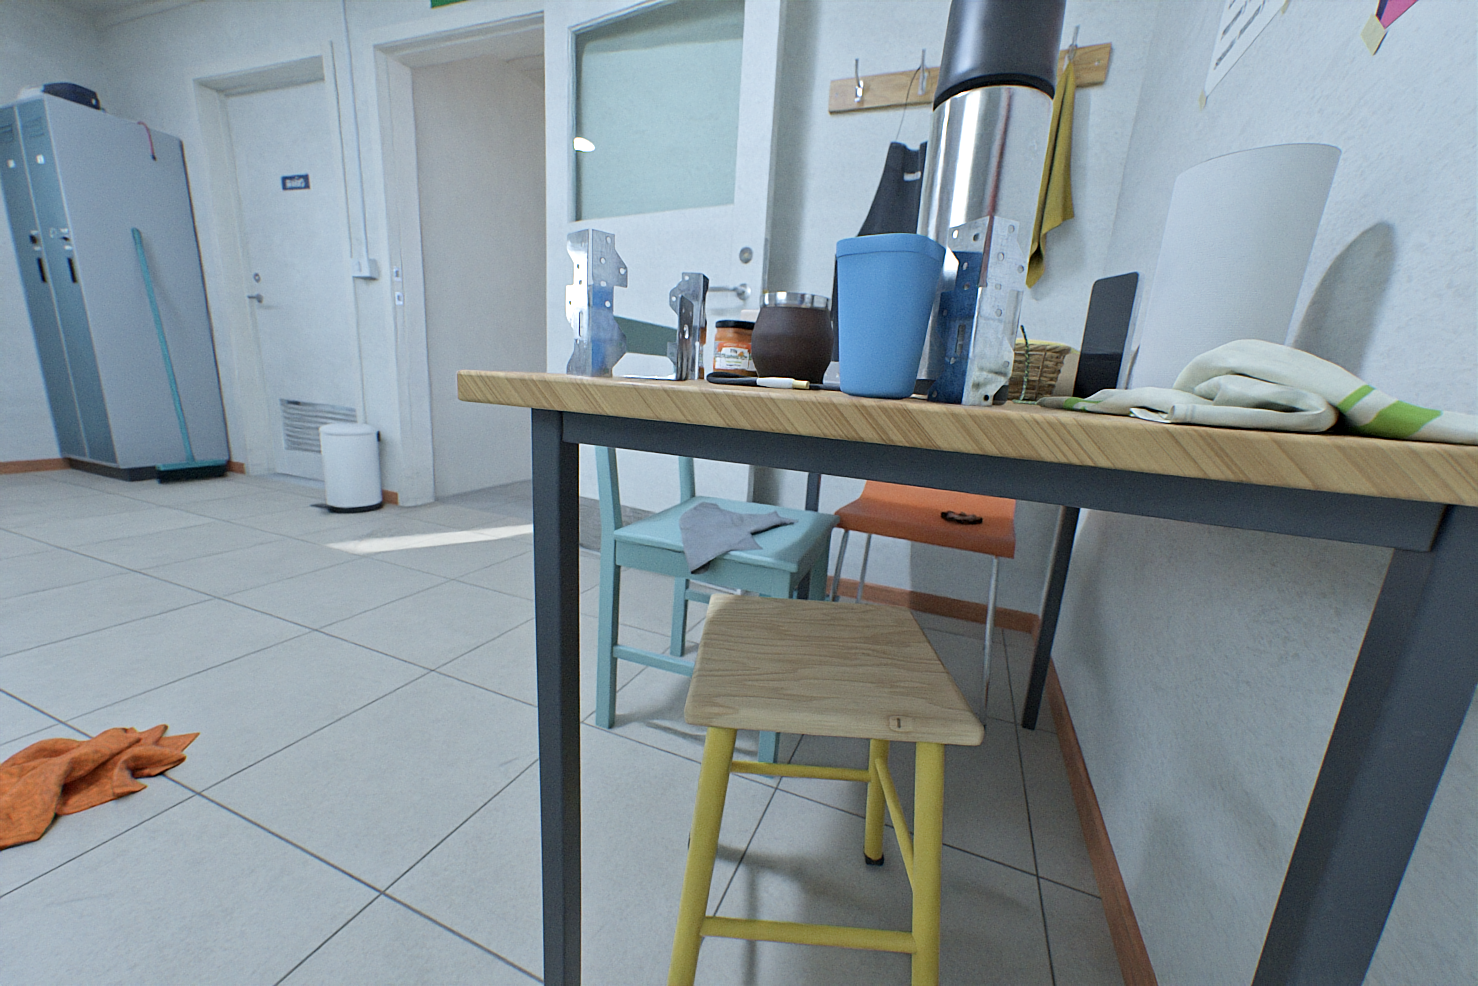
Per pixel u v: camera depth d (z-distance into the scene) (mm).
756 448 401
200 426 3148
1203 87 982
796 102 1779
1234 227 484
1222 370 313
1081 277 1581
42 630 1435
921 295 348
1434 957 346
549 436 463
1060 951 773
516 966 707
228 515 2472
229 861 828
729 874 856
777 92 1613
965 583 1858
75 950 701
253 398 3201
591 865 856
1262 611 569
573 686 530
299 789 966
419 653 1431
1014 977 734
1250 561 604
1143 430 276
